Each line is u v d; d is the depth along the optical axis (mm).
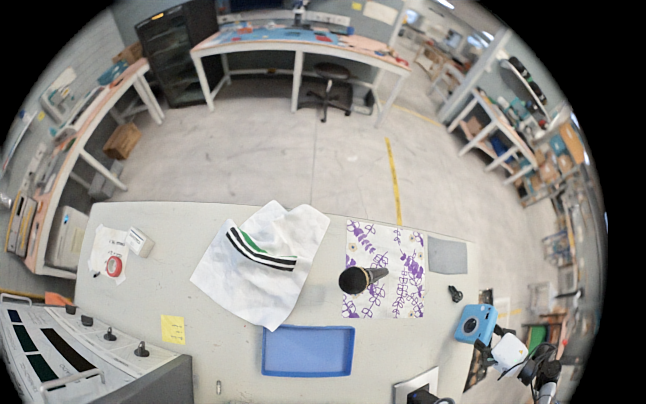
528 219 1688
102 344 240
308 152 1441
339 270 443
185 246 430
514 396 987
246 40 766
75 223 766
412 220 1381
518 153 1739
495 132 1379
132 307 384
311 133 1492
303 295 426
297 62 982
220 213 453
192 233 438
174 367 290
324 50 843
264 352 388
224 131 1450
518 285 1373
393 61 820
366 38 953
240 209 458
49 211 456
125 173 1316
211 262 423
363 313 424
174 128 1448
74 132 520
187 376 336
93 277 384
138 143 1399
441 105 1864
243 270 402
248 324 404
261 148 1423
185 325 391
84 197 1150
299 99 1602
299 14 609
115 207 436
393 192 1421
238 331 399
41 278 603
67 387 67
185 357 355
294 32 808
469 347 417
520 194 1620
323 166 1420
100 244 407
